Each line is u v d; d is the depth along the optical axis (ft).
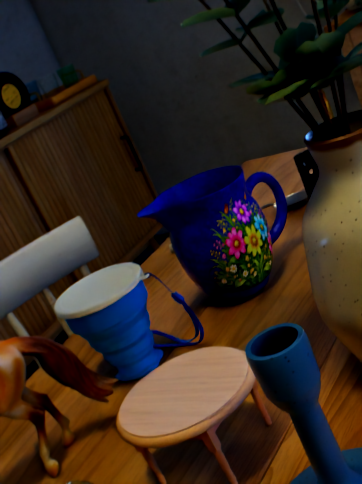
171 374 1.753
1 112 7.617
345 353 1.970
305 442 1.345
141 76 10.013
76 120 8.617
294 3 8.755
